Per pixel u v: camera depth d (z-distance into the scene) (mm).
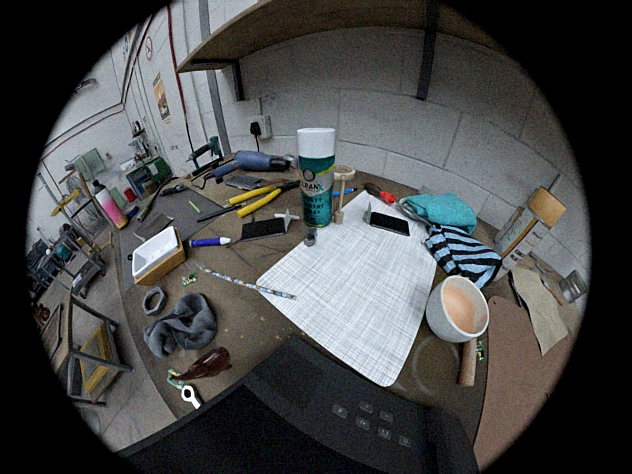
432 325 156
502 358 116
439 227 307
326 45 278
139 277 201
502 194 286
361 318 202
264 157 508
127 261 269
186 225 352
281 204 395
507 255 178
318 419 86
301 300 223
